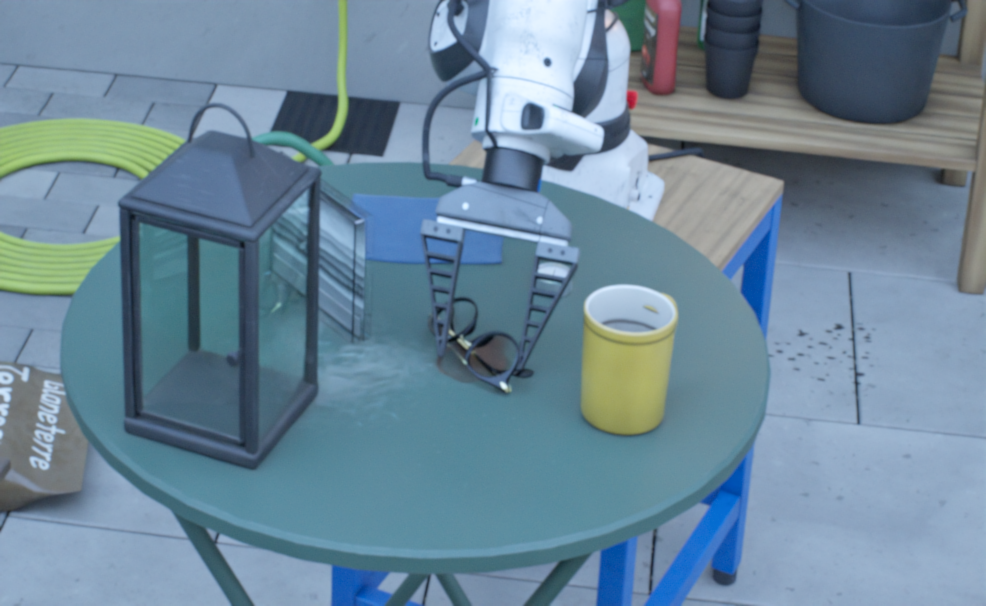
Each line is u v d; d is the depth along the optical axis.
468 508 1.878
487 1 2.095
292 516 1.854
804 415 3.424
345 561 1.829
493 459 1.941
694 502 1.929
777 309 3.693
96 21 4.271
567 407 2.017
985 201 3.694
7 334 3.495
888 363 3.565
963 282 3.760
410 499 1.884
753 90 3.853
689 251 2.274
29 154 3.984
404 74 4.248
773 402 3.450
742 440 1.989
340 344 2.087
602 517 1.877
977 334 3.658
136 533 3.085
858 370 3.544
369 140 4.121
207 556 1.996
